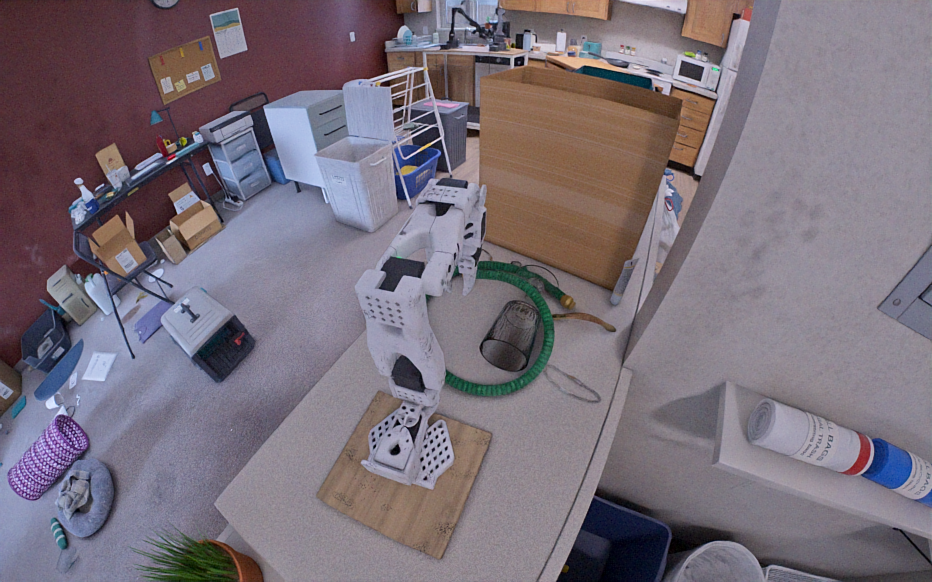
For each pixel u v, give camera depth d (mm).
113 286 1330
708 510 656
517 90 453
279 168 2773
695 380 424
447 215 318
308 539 321
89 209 1385
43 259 1413
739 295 311
